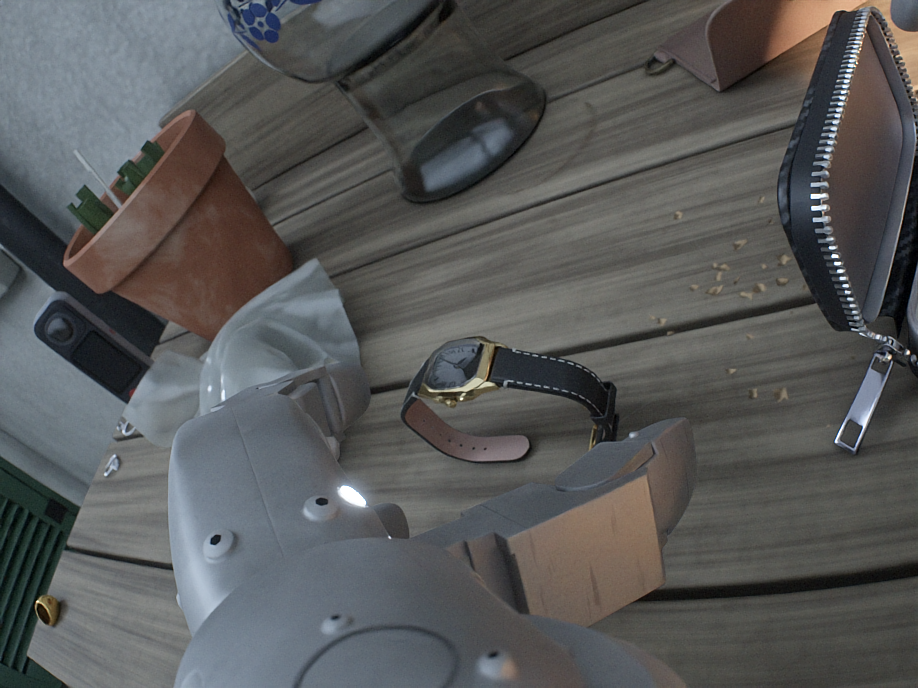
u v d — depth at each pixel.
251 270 0.472
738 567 0.192
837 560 0.172
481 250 0.377
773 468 0.204
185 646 0.323
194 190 0.414
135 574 0.396
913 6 0.157
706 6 0.397
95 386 1.366
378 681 0.052
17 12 0.571
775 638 0.170
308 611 0.068
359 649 0.058
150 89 0.647
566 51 0.470
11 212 0.798
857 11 0.181
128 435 0.529
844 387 0.203
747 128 0.306
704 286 0.266
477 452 0.283
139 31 0.583
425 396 0.234
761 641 0.172
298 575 0.079
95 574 0.430
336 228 0.514
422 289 0.389
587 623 0.124
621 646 0.063
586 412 0.266
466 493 0.278
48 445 1.911
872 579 0.171
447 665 0.053
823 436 0.199
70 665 0.382
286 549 0.098
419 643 0.057
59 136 0.730
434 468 0.298
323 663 0.057
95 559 0.443
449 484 0.287
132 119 0.688
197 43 0.589
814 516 0.185
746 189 0.283
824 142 0.160
